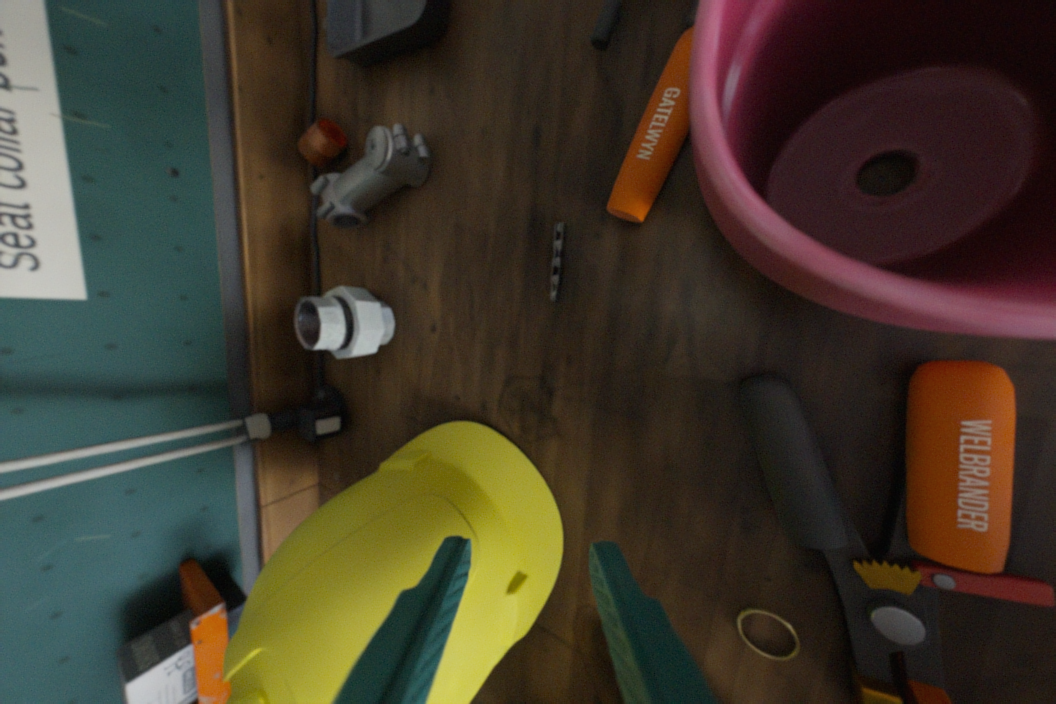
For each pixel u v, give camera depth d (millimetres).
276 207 375
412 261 316
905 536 149
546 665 277
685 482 204
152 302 305
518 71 236
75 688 297
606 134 208
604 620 100
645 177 178
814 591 175
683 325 195
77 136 258
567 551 255
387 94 311
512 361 264
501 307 265
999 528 126
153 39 285
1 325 242
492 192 259
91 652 303
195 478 350
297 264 402
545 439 255
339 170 364
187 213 317
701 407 195
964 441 128
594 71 208
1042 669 136
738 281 179
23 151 240
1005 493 125
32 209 246
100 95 265
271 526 418
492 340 273
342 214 310
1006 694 142
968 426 127
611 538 234
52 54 244
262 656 178
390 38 266
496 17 242
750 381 169
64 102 251
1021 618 138
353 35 317
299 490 443
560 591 262
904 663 153
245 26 331
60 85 249
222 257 362
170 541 340
